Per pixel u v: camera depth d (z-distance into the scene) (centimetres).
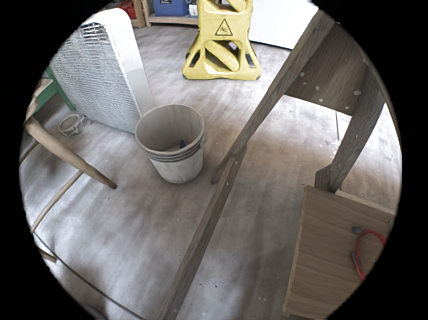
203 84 108.1
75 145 81.1
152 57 132.5
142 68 57.3
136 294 47.8
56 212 61.6
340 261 30.8
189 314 45.2
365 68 24.7
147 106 67.7
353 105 31.3
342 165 35.0
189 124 67.2
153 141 67.6
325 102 33.8
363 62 24.1
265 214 62.1
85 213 61.9
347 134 34.8
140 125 57.2
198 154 59.7
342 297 26.7
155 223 60.4
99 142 81.8
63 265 50.7
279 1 109.8
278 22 123.8
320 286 28.5
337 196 38.7
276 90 28.0
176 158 52.0
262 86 107.1
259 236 57.8
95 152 78.4
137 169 73.0
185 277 32.6
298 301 27.4
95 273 50.5
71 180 50.1
